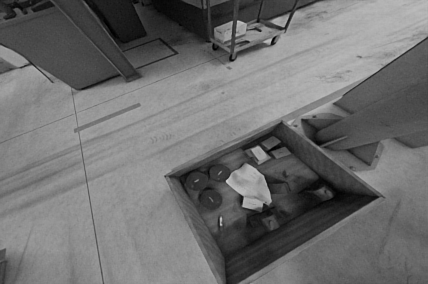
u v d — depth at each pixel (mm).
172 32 2133
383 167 835
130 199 929
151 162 1049
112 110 1402
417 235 669
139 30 2071
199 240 507
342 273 637
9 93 1828
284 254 461
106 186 997
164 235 800
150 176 993
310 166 743
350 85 1179
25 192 1056
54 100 1618
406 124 521
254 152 761
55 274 772
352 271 636
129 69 1568
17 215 972
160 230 816
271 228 563
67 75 1447
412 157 842
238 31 1473
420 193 749
